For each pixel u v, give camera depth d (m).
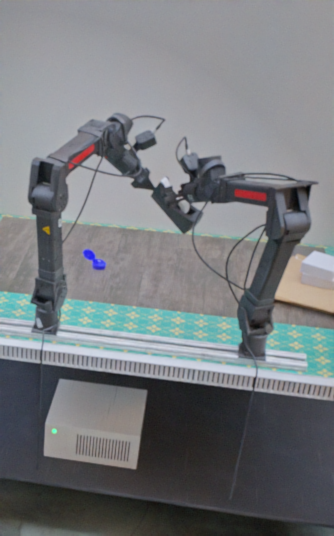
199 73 2.563
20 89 2.715
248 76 2.535
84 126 2.085
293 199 1.910
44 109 2.733
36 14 2.579
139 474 2.572
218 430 2.768
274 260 1.940
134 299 2.421
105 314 2.344
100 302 2.404
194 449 2.680
